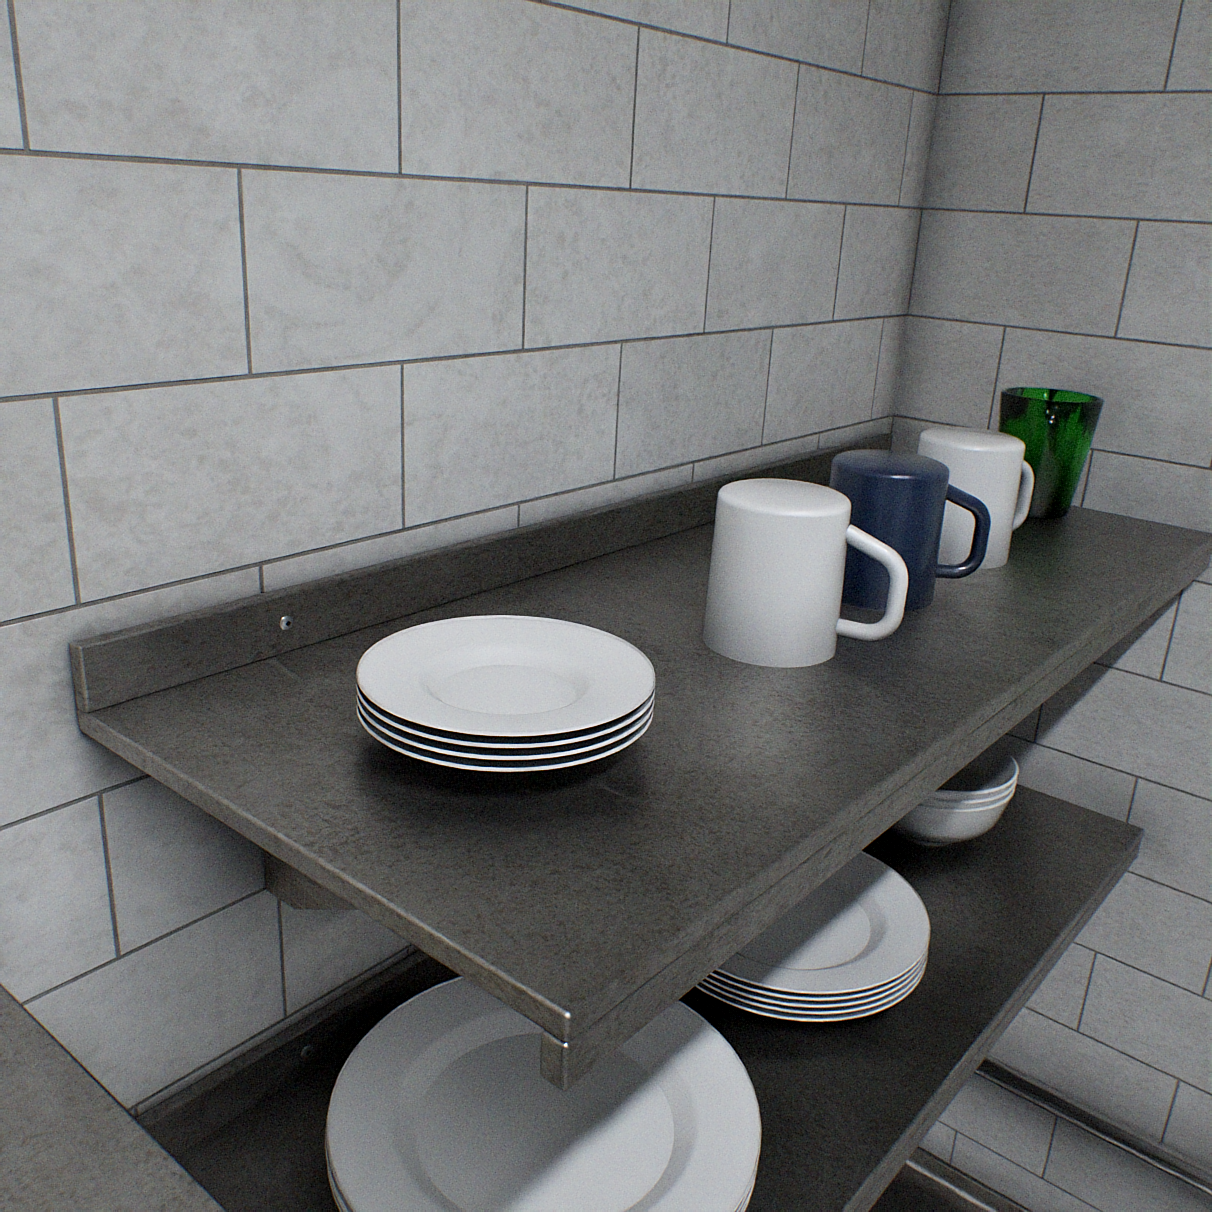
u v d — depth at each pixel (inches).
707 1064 27.66
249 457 23.22
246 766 19.83
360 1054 27.26
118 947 23.82
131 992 24.36
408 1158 24.86
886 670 25.48
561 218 28.37
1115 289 39.37
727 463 37.16
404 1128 25.68
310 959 28.26
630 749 21.19
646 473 33.87
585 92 27.89
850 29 36.19
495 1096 27.00
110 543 21.37
